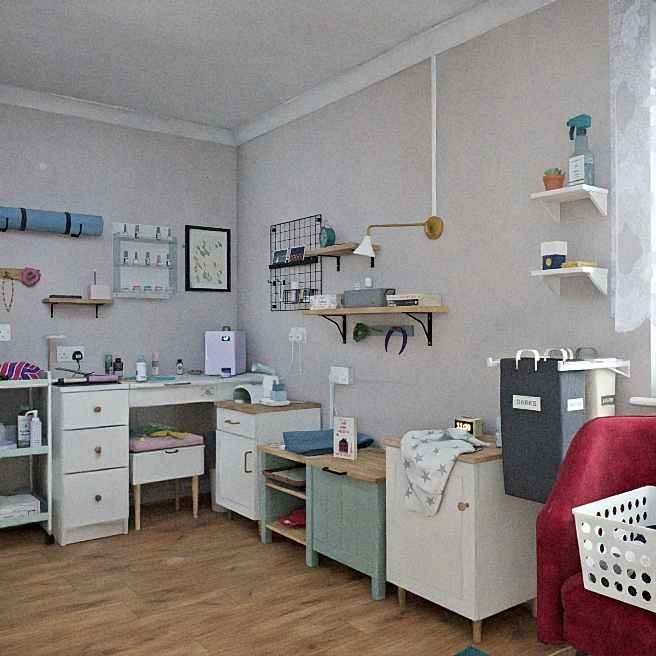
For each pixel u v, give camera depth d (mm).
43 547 3109
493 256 2571
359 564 2591
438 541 2239
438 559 2239
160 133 3918
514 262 2492
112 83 3337
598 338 2217
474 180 2647
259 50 2945
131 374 3810
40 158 3513
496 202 2559
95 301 3548
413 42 2842
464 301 2691
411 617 2348
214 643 2159
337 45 2895
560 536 1558
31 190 3486
